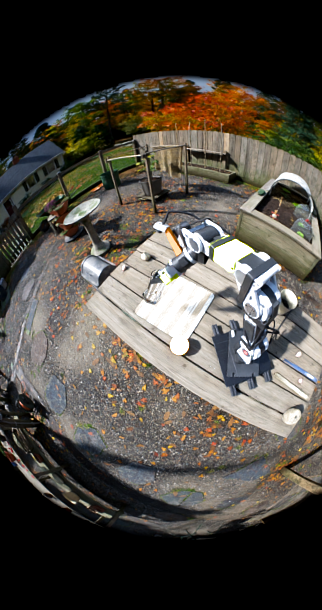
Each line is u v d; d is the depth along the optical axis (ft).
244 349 1.536
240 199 8.203
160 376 4.451
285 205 6.014
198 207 7.659
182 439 3.591
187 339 2.149
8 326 5.313
